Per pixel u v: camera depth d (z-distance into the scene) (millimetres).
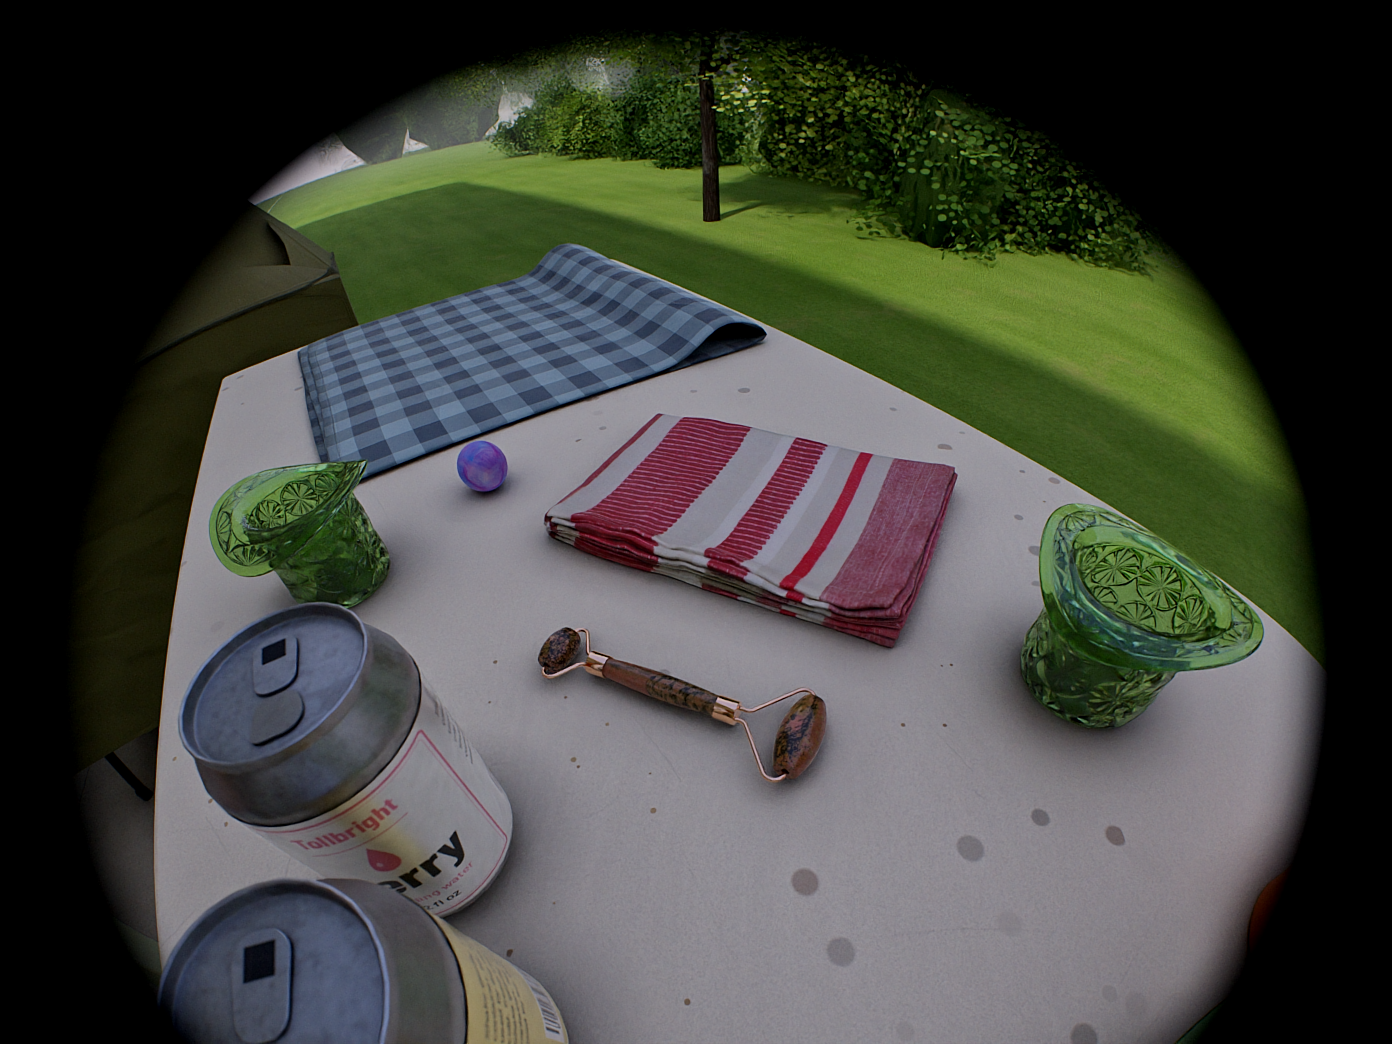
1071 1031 171
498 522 378
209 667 141
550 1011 163
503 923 209
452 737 173
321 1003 89
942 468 355
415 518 389
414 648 306
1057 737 247
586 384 502
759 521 345
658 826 232
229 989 90
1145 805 221
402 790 149
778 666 283
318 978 92
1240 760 229
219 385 699
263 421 536
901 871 214
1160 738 241
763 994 189
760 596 308
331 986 91
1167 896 196
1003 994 182
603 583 332
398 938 100
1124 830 216
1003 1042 172
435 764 160
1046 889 204
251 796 124
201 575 368
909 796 234
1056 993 180
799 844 224
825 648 289
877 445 415
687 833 229
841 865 217
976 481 380
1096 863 208
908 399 463
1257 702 249
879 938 198
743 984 192
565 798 243
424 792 157
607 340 571
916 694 267
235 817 133
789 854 221
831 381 491
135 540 748
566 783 247
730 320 523
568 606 321
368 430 471
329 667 141
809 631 297
